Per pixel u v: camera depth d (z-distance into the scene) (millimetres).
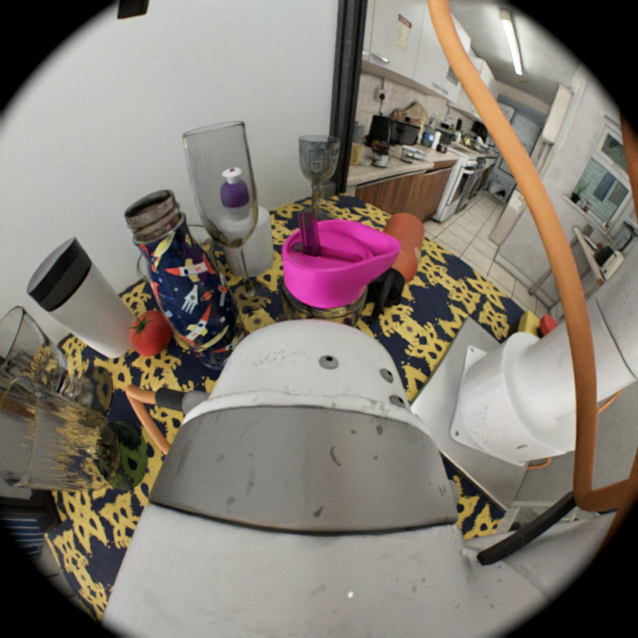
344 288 138
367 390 57
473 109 1437
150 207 112
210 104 208
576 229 963
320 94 296
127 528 118
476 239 2149
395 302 272
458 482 168
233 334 195
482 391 173
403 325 283
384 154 803
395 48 554
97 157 152
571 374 90
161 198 111
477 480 155
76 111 89
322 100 309
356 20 156
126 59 84
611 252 512
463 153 1535
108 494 135
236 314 193
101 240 227
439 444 183
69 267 132
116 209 220
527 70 684
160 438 77
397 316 291
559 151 776
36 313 180
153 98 150
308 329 79
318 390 54
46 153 92
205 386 226
